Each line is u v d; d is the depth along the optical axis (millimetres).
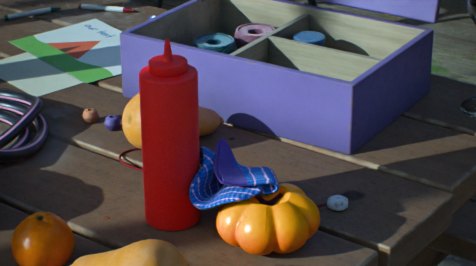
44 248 1000
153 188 1078
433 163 1226
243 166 1122
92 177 1200
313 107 1249
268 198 1066
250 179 1055
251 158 1241
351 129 1233
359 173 1206
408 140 1281
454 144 1270
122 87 1397
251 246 1025
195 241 1076
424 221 1113
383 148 1262
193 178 1079
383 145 1269
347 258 1045
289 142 1287
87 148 1278
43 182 1190
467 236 1672
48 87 1431
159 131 1048
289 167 1220
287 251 1035
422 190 1168
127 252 939
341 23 1438
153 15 1666
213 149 1262
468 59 3575
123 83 1393
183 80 1031
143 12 1704
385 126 1312
